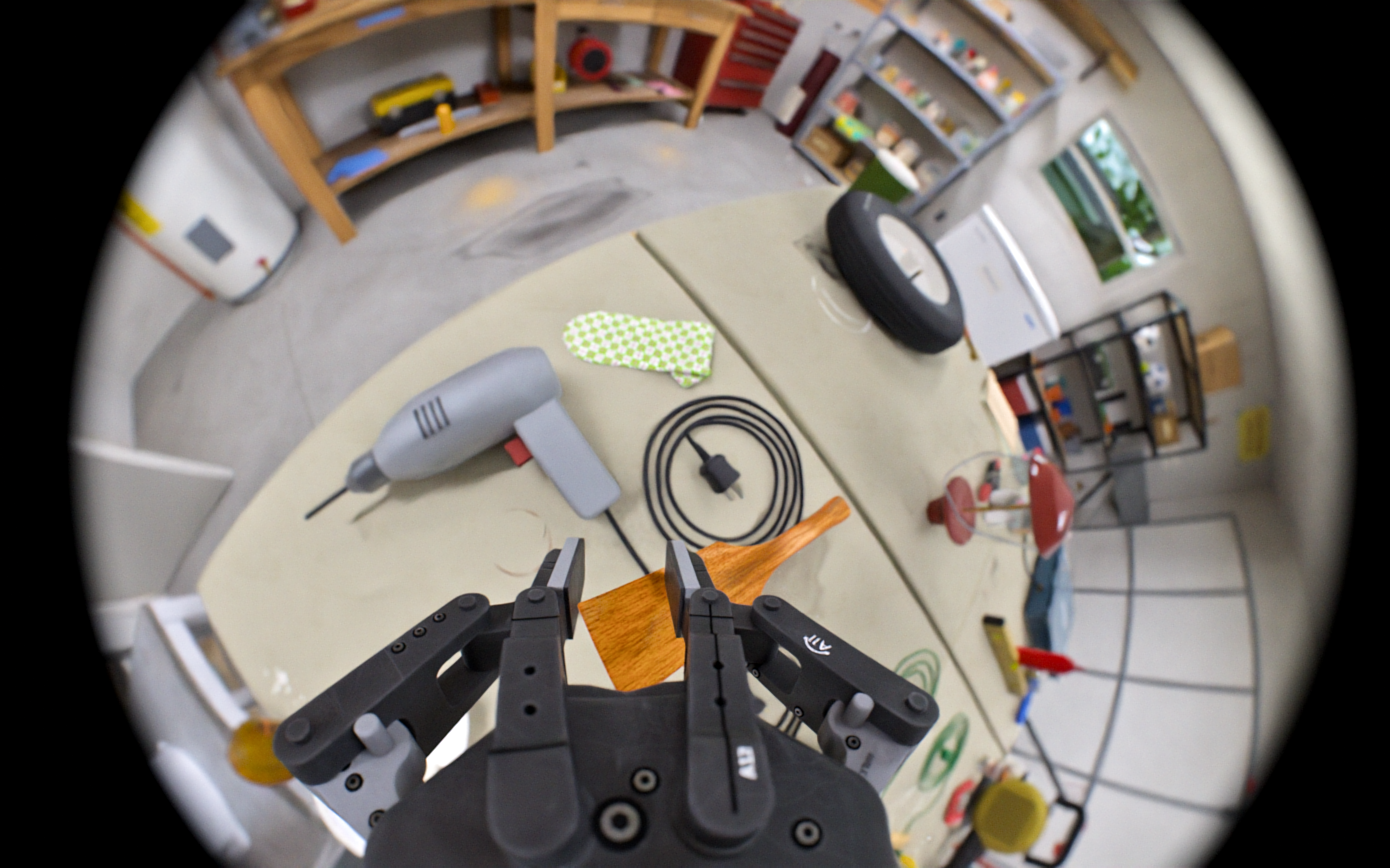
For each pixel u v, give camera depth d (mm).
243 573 98
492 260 939
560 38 792
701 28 808
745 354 371
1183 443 928
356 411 192
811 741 294
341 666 137
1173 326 751
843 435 397
